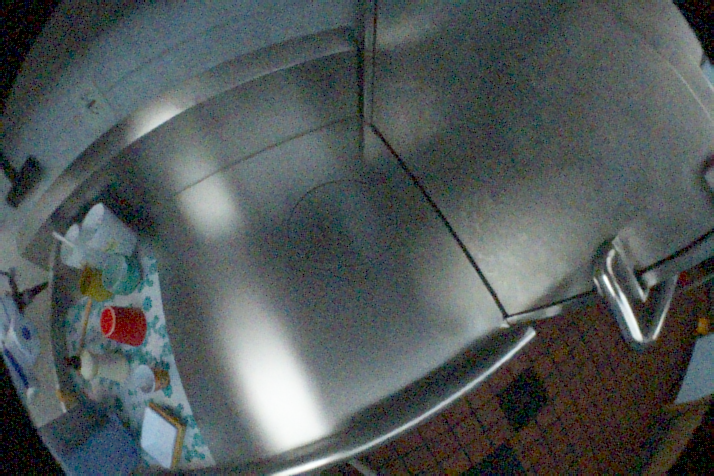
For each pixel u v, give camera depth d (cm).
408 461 92.1
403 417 30.9
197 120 43.2
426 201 54.5
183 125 42.0
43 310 41.1
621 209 16.4
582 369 106.9
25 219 23.3
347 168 58.2
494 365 33.6
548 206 26.0
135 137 36.4
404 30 33.5
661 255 12.7
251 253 48.6
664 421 60.1
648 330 13.9
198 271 46.5
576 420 92.5
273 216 52.4
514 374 110.3
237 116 48.4
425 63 34.1
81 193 34.0
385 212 53.1
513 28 18.1
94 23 14.0
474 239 45.0
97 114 28.3
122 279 37.2
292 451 31.7
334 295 45.4
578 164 19.7
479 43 23.3
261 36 39.1
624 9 6.9
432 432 99.0
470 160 36.6
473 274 47.4
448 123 37.1
